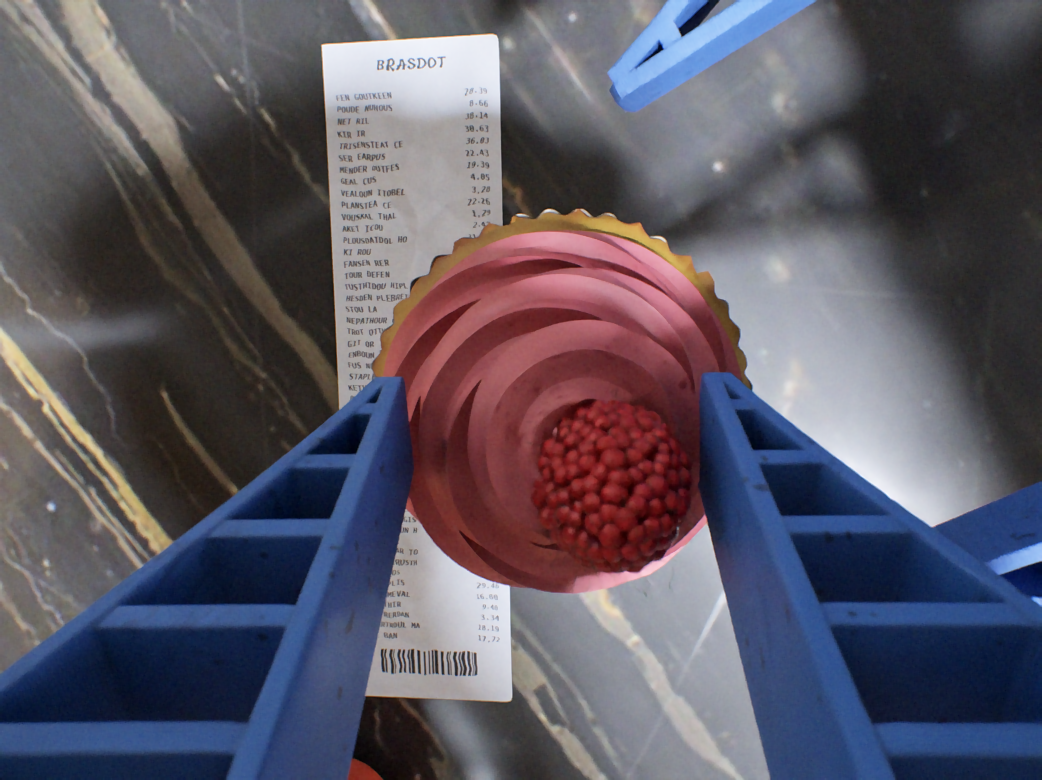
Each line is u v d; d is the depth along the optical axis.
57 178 0.304
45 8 0.297
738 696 0.296
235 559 0.084
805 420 0.281
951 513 0.279
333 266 0.295
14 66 0.301
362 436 0.107
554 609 0.301
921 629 0.070
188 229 0.300
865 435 0.279
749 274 0.278
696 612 0.294
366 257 0.293
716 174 0.275
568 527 0.098
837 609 0.071
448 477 0.115
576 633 0.301
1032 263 0.266
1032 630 0.069
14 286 0.311
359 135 0.288
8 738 0.061
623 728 0.303
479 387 0.111
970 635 0.070
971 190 0.266
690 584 0.293
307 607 0.073
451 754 0.313
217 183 0.297
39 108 0.302
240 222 0.297
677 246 0.279
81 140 0.301
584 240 0.130
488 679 0.307
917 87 0.264
